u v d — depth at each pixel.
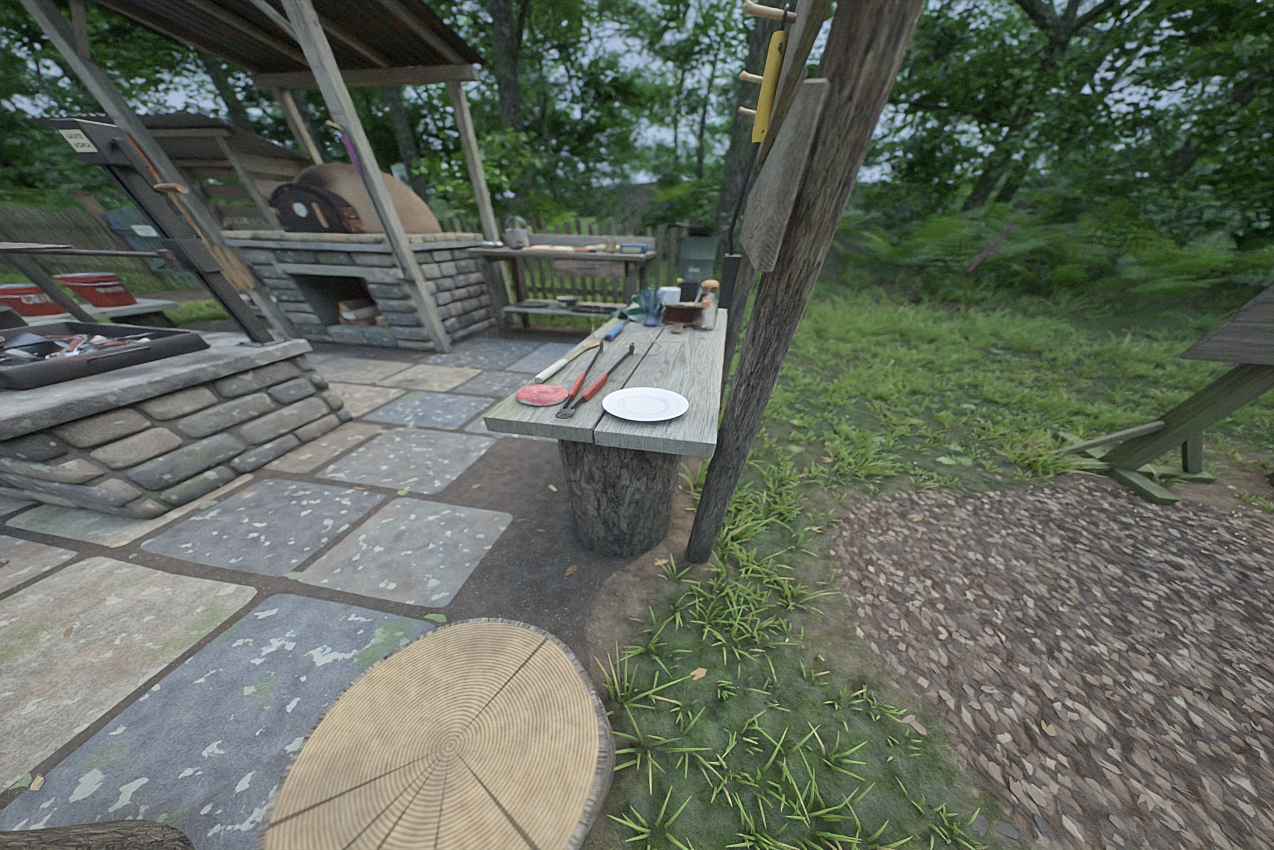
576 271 2.458
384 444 1.529
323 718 0.400
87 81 1.734
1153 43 3.595
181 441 1.145
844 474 1.401
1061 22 5.370
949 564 1.042
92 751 0.638
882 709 0.715
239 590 0.918
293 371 1.414
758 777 0.616
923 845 0.563
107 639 0.806
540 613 0.882
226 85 11.224
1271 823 0.591
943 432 1.730
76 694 0.712
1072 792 0.620
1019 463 1.509
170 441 1.119
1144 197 4.537
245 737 0.659
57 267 4.812
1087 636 0.862
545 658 0.460
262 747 0.647
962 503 1.279
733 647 0.814
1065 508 1.265
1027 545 1.110
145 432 1.067
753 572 1.001
